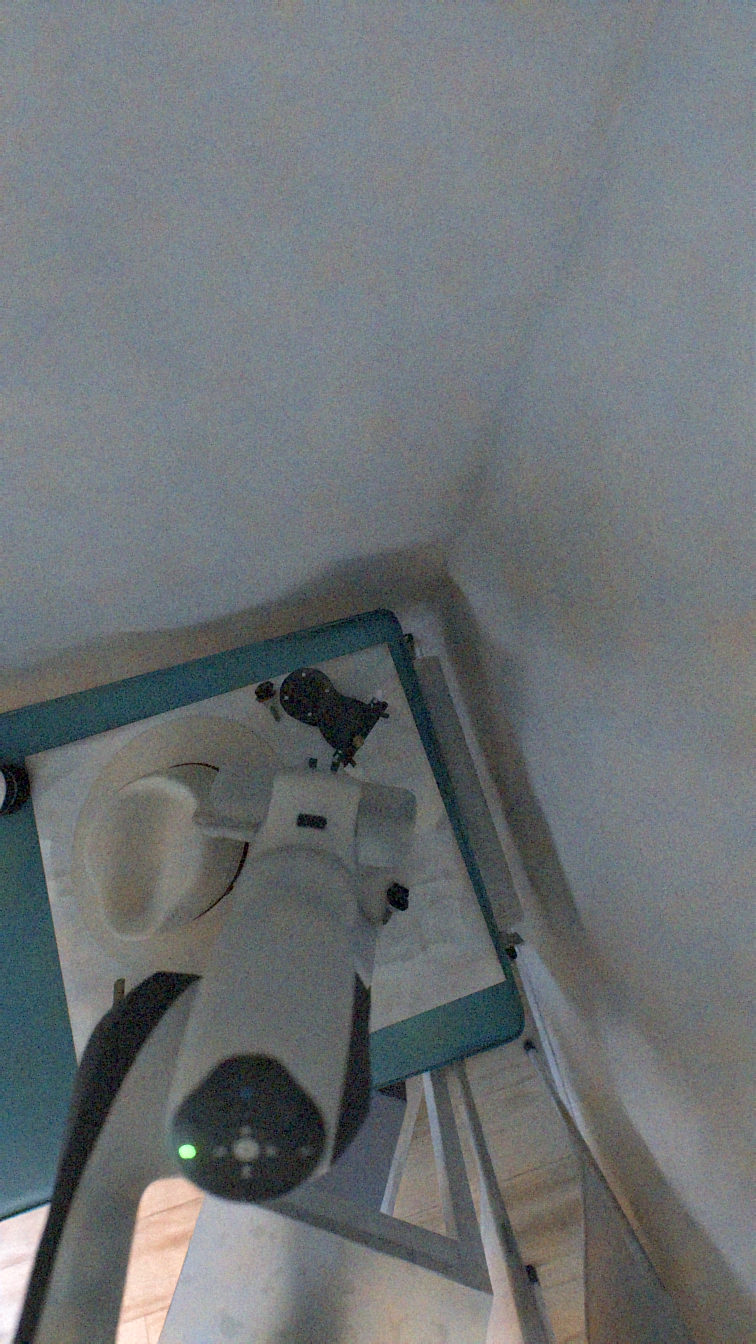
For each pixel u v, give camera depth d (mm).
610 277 253
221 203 210
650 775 352
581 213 261
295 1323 511
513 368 364
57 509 368
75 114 172
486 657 677
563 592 402
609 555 324
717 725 271
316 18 167
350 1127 242
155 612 601
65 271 218
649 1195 650
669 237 213
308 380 318
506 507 466
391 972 555
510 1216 1037
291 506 458
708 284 202
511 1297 615
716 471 224
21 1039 540
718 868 306
